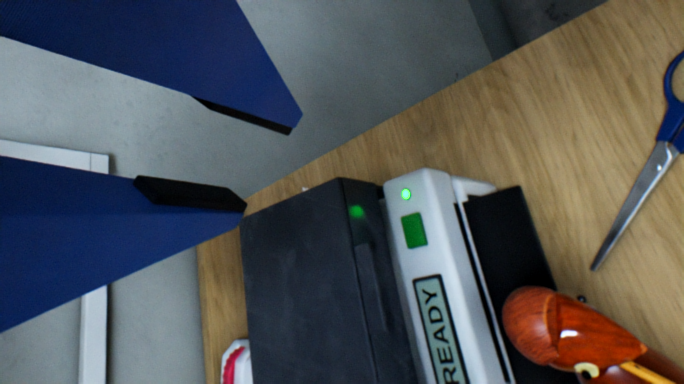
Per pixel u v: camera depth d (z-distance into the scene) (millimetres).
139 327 743
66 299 91
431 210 497
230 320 781
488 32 1521
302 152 1018
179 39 83
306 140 1036
